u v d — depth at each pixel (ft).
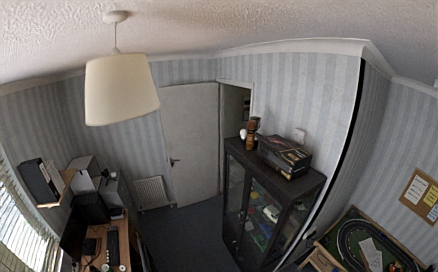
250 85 4.597
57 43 1.173
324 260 3.361
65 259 2.487
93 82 1.086
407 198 2.624
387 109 3.324
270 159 3.164
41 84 2.941
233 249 5.391
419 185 2.213
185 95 6.310
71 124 5.015
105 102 1.145
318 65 2.450
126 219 4.904
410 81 2.212
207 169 8.342
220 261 5.691
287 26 1.817
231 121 11.726
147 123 6.554
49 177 2.462
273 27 1.985
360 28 1.058
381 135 3.703
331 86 2.325
